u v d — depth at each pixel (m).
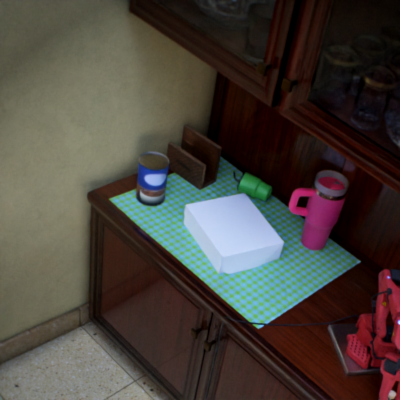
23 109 1.532
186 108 1.889
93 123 1.696
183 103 1.868
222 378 1.721
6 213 1.686
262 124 1.849
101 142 1.753
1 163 1.583
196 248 1.686
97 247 1.880
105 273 1.921
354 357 1.496
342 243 1.804
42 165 1.669
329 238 1.807
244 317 1.556
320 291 1.661
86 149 1.733
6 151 1.571
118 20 1.556
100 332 2.165
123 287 1.882
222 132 1.974
